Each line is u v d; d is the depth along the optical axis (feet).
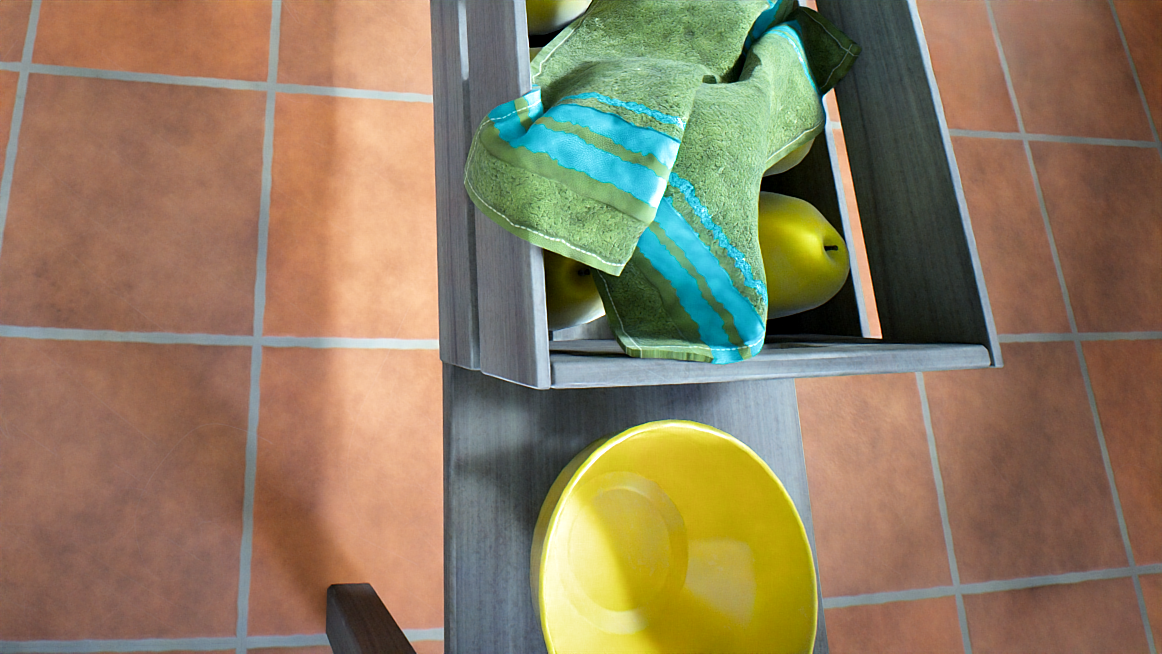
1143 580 2.583
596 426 1.607
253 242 2.459
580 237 1.216
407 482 2.290
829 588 2.390
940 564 2.479
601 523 1.513
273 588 2.128
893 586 2.427
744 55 1.641
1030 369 2.795
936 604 2.430
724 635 1.403
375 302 2.462
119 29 2.621
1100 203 3.127
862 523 2.482
